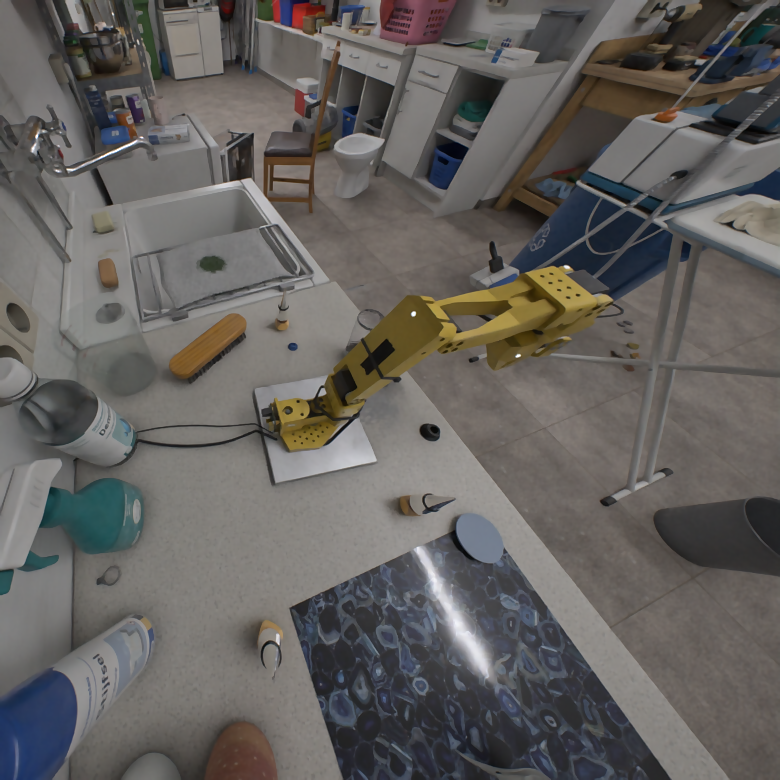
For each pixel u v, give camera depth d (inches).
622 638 36.42
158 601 13.29
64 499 9.64
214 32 195.92
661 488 46.03
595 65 65.14
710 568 40.11
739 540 35.06
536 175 92.02
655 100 60.47
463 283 75.18
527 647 12.00
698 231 29.77
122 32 118.82
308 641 12.33
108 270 25.57
